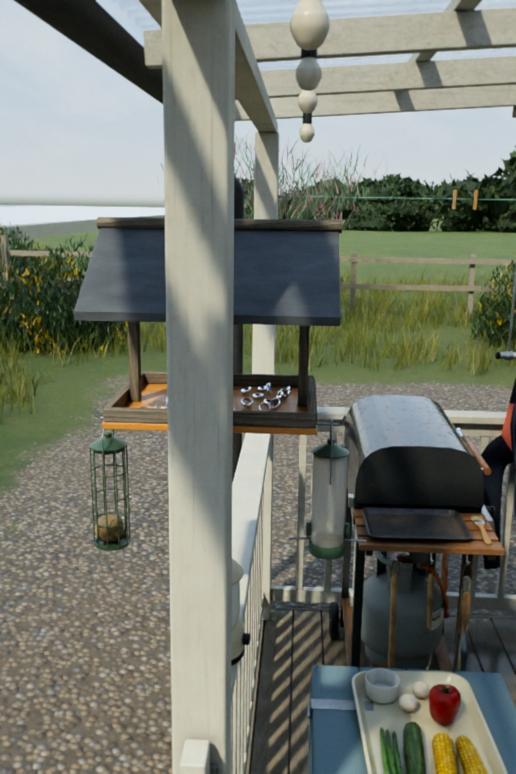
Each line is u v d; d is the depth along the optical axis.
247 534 1.960
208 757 1.224
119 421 1.285
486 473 2.573
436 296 14.646
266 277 1.256
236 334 3.174
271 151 2.899
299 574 3.325
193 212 1.062
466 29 1.680
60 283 9.581
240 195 3.049
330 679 2.077
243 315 1.197
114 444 1.435
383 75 2.279
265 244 1.314
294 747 2.575
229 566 1.227
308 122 2.119
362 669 2.124
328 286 1.239
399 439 2.449
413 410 2.794
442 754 1.732
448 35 1.684
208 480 1.151
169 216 1.065
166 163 1.049
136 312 1.205
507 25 1.674
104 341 9.560
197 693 1.236
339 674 2.100
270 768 2.478
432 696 1.891
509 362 8.742
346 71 2.282
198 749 1.217
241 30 1.297
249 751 2.553
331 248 1.304
